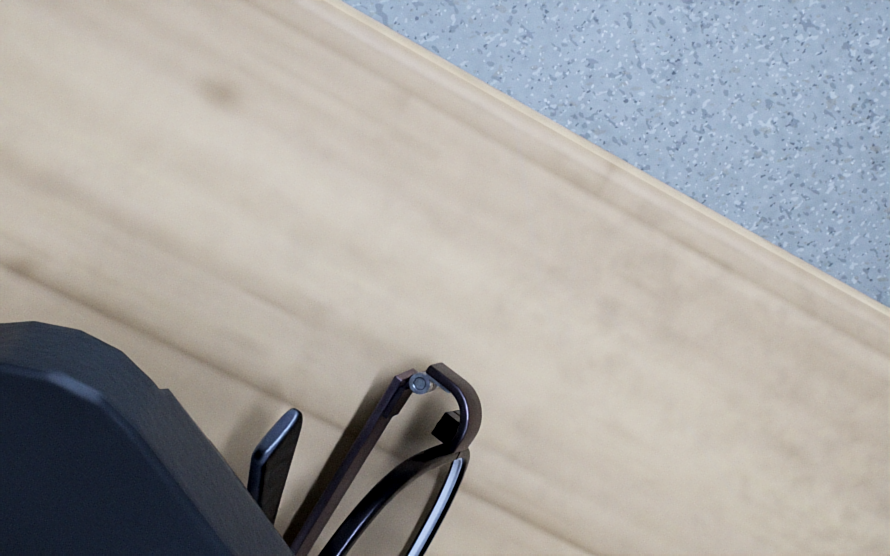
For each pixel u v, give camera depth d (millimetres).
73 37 128
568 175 136
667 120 1026
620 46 1008
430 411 141
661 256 139
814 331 142
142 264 134
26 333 52
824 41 1021
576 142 136
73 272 134
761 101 1028
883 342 143
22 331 52
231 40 130
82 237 133
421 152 134
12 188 131
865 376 144
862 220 1060
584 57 1008
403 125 133
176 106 131
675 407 143
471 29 995
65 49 129
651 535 147
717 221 139
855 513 148
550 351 141
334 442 141
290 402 140
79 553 52
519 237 137
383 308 138
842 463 147
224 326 137
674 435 144
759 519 148
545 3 995
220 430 140
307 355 138
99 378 51
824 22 1017
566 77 1011
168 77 130
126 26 128
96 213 133
